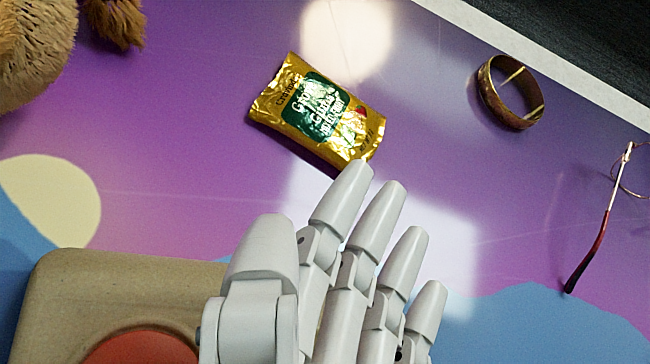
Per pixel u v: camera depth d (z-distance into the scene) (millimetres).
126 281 207
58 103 245
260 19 318
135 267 214
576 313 326
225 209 258
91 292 200
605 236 368
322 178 289
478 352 285
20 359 184
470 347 284
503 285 311
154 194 246
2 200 218
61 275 199
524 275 321
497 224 329
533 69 414
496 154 356
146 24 267
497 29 421
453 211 319
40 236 219
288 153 287
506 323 301
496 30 420
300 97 290
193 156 263
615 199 389
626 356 329
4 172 223
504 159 357
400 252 181
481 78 372
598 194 384
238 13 313
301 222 272
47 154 234
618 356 326
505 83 392
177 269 221
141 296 207
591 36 1897
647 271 371
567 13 1894
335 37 338
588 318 329
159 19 288
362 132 299
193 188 256
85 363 179
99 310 199
